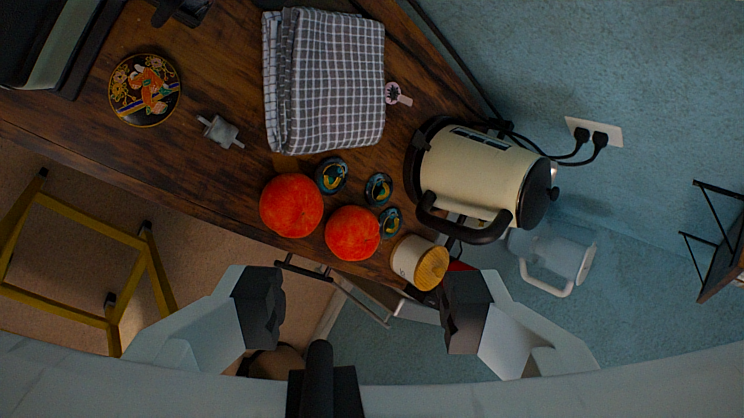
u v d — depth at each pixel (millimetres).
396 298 800
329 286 1778
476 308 83
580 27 393
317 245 552
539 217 533
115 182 336
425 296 697
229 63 379
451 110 654
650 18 308
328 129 421
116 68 283
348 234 497
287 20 354
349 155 537
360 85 427
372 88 440
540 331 71
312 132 405
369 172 573
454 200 575
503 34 500
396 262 655
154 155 357
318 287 1733
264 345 88
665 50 334
